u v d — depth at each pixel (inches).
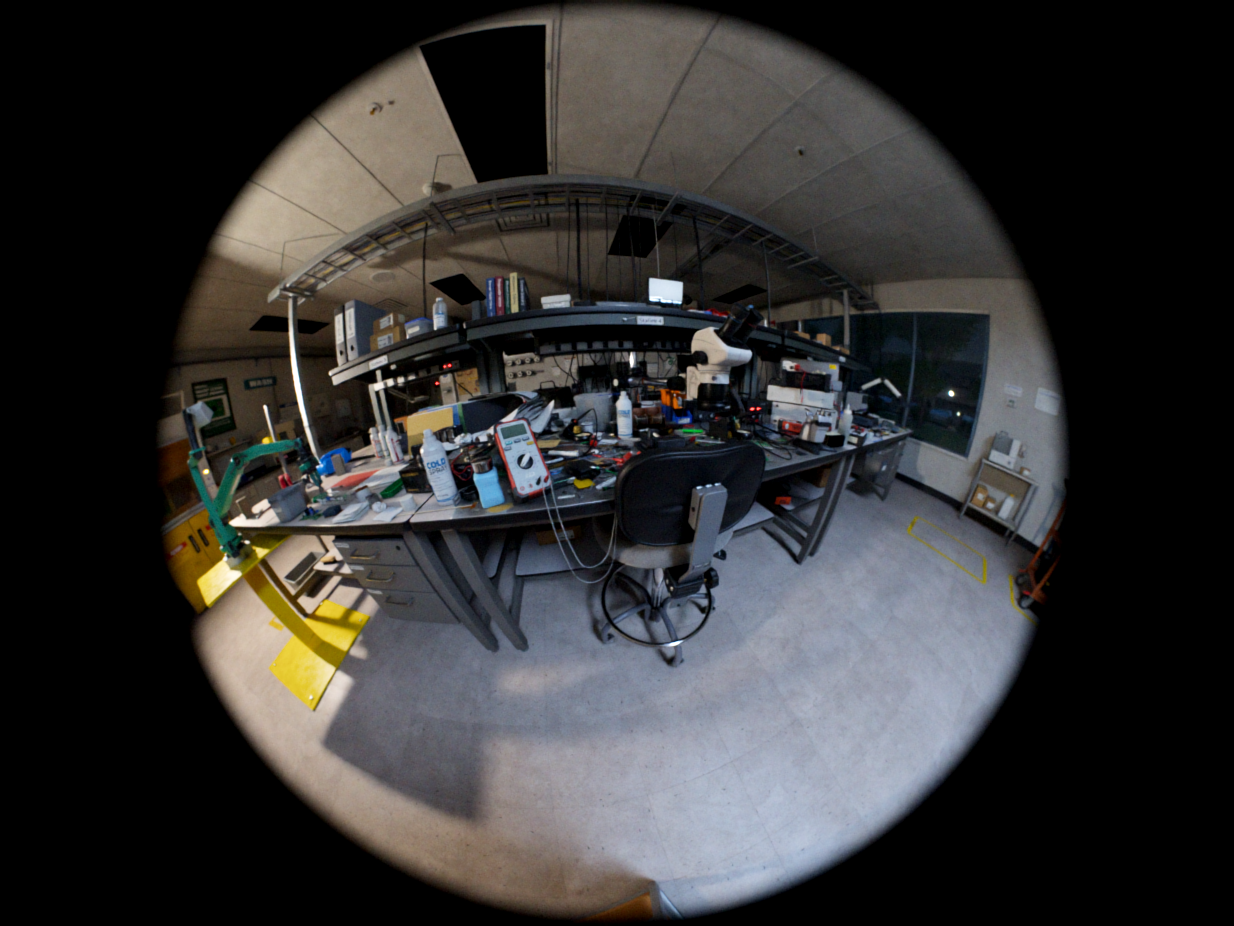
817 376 34.08
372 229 18.74
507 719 18.39
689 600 39.19
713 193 38.19
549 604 40.20
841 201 20.87
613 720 19.63
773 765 8.97
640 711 20.70
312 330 48.91
